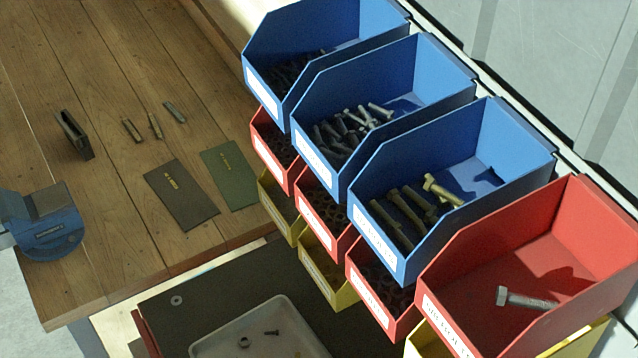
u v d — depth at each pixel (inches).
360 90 42.85
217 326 60.12
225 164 71.72
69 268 63.98
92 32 85.92
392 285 43.10
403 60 43.01
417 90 44.99
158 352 60.38
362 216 37.31
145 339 60.14
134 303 94.41
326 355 56.80
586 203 34.58
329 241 44.25
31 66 81.93
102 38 85.24
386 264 37.19
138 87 79.50
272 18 43.99
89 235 66.35
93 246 65.53
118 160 72.43
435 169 40.87
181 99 78.20
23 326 99.82
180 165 71.66
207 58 82.67
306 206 45.56
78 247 65.46
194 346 57.29
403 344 58.95
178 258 64.63
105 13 88.32
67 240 65.10
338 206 46.11
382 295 43.09
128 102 77.96
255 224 67.06
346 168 38.09
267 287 62.57
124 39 85.00
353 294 49.22
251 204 68.48
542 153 36.05
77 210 63.47
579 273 36.71
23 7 89.23
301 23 45.55
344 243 43.61
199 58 82.67
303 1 44.35
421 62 43.06
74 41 84.83
